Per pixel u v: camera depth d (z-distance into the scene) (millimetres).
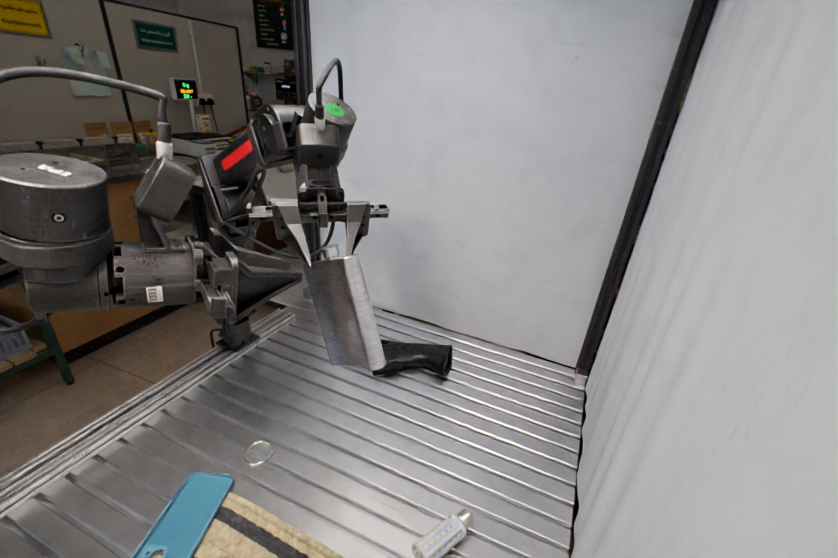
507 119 845
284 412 792
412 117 924
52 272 278
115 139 1976
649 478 360
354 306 425
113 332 2173
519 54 789
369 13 867
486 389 910
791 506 172
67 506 590
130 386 1909
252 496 631
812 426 172
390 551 581
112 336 2173
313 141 425
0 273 285
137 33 2372
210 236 403
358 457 724
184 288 339
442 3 807
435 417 818
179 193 314
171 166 306
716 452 250
